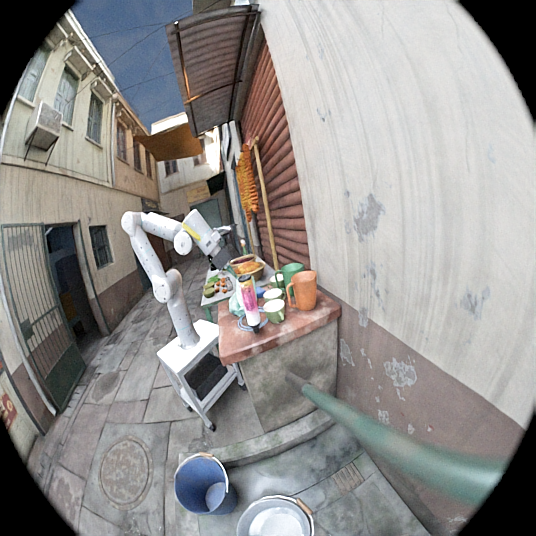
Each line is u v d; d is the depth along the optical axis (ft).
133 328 8.530
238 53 2.845
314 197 2.446
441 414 0.716
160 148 15.349
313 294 2.398
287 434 2.499
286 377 1.576
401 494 0.846
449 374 0.725
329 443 2.375
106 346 6.768
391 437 0.300
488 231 0.393
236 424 3.231
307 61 1.455
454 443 0.438
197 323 4.106
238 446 2.397
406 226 1.112
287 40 1.545
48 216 3.413
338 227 2.079
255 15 1.759
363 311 1.903
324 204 2.250
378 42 0.582
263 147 4.595
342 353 2.547
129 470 1.669
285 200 3.980
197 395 3.087
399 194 1.100
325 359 2.602
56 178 3.690
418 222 0.983
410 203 1.016
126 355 6.029
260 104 3.865
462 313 0.655
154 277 2.660
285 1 1.026
